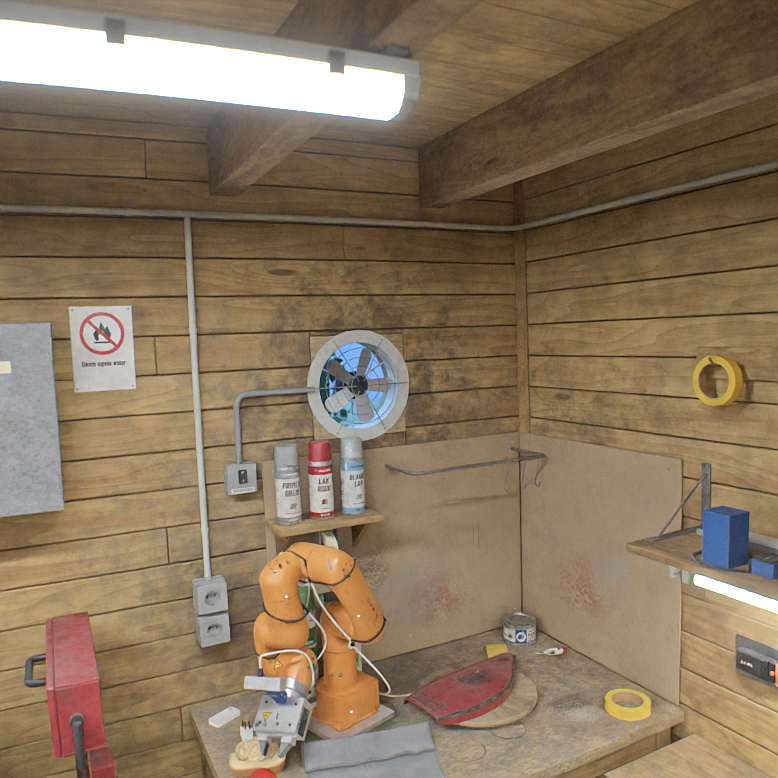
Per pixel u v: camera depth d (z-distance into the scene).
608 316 1.791
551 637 2.087
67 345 1.564
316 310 1.835
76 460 1.601
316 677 1.768
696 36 1.101
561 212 1.925
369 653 1.951
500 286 2.101
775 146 1.341
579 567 1.940
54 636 1.407
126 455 1.652
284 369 1.804
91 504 1.605
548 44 1.260
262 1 1.059
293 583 1.475
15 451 1.384
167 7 1.061
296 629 1.482
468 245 2.042
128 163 1.602
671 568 1.477
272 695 1.448
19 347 1.378
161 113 1.561
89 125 1.559
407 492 1.980
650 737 1.617
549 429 2.035
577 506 1.932
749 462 1.445
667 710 1.629
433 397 2.013
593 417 1.867
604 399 1.825
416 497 1.995
